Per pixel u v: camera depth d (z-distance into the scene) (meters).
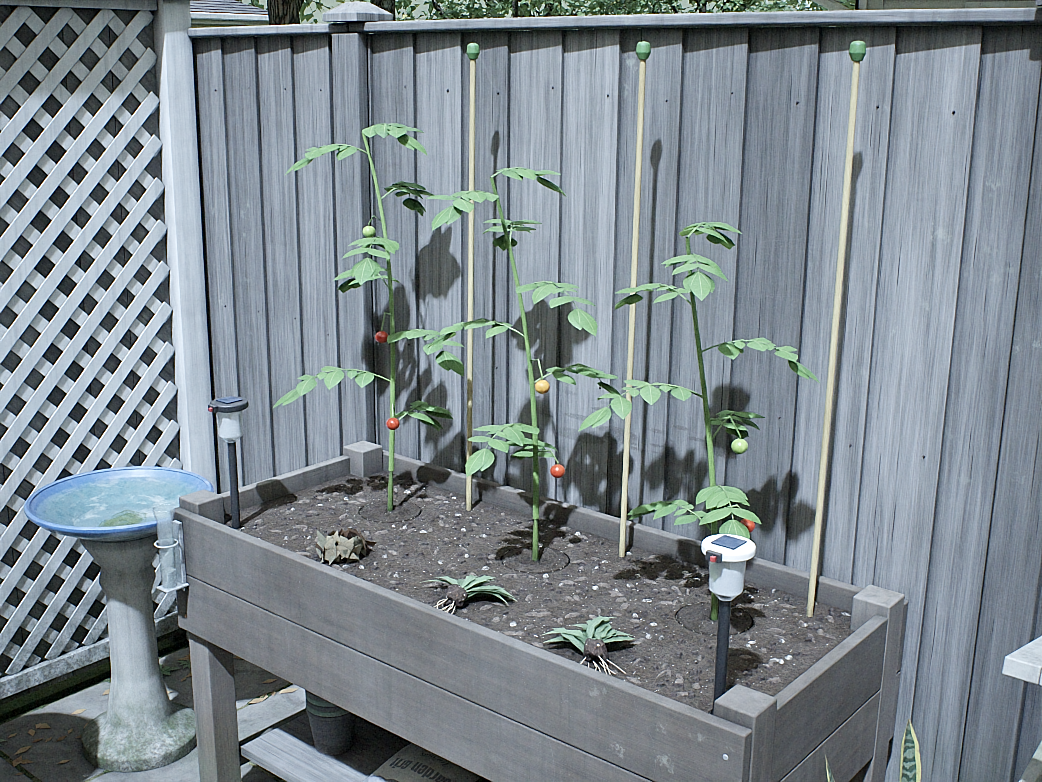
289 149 3.074
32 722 3.187
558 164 2.532
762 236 2.264
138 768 2.968
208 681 2.662
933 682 2.213
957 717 2.191
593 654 1.992
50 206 3.043
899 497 2.184
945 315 2.060
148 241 3.278
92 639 3.355
